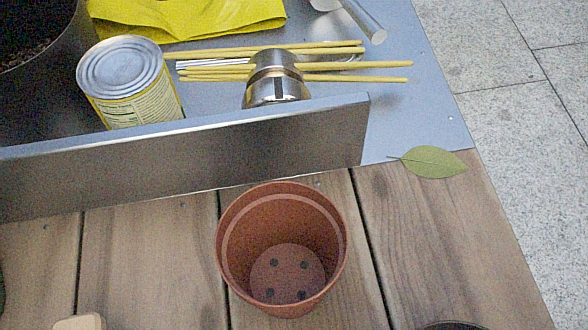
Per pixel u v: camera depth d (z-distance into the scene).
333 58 0.527
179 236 0.432
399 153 0.465
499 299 0.388
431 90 0.505
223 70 0.459
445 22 1.775
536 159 1.445
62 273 0.418
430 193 0.442
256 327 0.386
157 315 0.395
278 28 0.566
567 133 1.489
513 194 1.386
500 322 0.378
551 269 1.264
